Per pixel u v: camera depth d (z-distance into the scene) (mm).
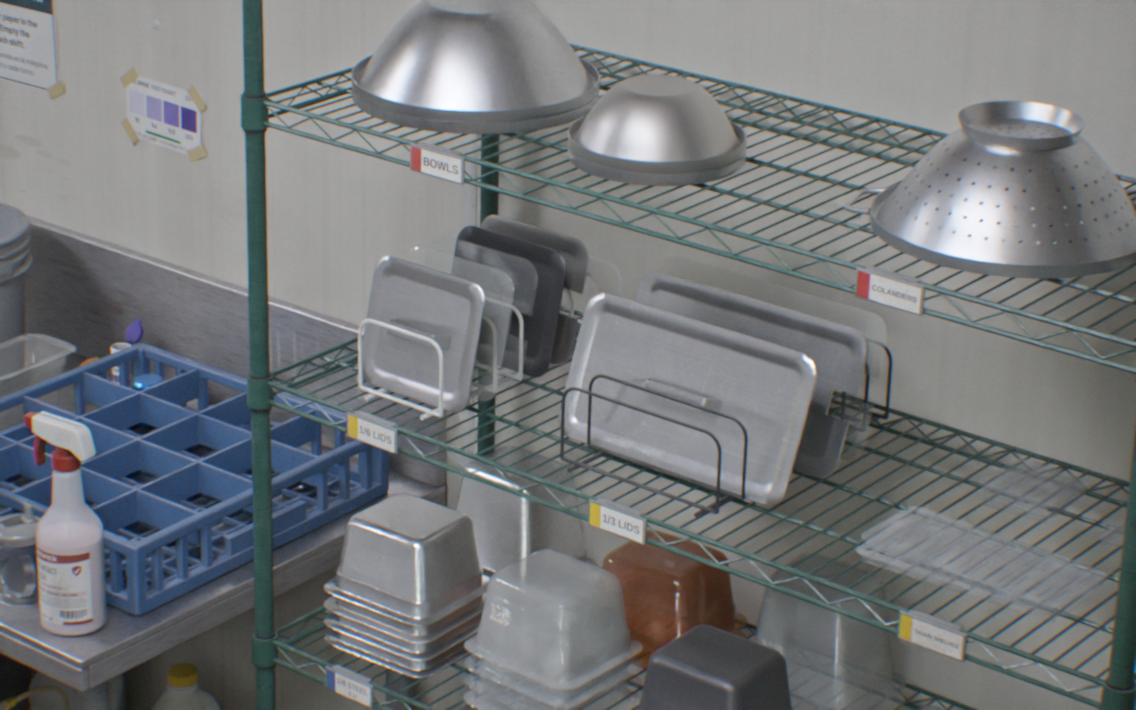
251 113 3255
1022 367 3251
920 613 2847
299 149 3929
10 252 4151
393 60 3204
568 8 3540
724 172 3015
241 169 4019
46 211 4333
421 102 3162
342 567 3482
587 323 3227
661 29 3453
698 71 3434
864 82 3281
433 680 4064
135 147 4155
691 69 3441
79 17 4153
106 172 4214
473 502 3616
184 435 3886
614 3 3489
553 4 3554
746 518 3589
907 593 3455
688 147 2997
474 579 3490
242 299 4061
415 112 3154
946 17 3183
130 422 3963
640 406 3179
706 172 2998
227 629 4338
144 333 4226
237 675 4354
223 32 3962
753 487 3079
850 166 3073
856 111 3300
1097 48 3070
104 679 3460
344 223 3913
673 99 3011
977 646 3409
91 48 4155
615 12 3492
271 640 3520
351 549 3467
